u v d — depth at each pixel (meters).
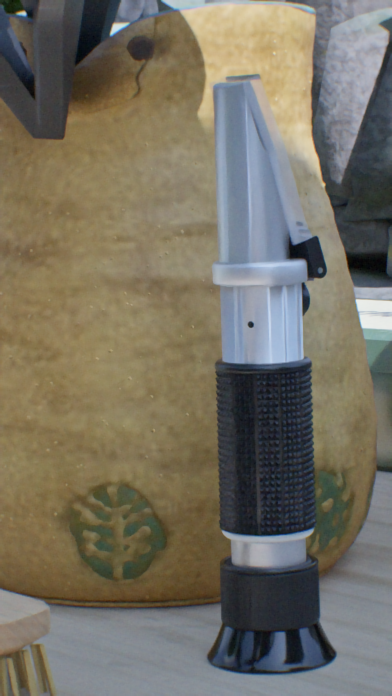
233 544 0.564
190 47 0.619
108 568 0.623
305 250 0.554
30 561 0.631
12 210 0.633
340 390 0.646
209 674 0.555
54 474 0.618
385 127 1.851
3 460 0.627
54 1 0.558
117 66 0.608
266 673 0.553
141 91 0.617
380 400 0.858
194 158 0.624
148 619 0.619
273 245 0.548
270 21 0.634
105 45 0.605
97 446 0.614
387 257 1.970
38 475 0.621
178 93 0.621
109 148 0.622
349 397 0.651
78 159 0.624
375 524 0.752
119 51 0.608
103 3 0.609
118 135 0.621
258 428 0.551
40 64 0.582
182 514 0.616
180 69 0.619
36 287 0.624
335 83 1.865
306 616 0.559
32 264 0.626
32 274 0.625
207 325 0.617
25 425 0.622
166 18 0.614
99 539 0.620
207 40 0.621
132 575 0.624
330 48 1.860
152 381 0.613
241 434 0.553
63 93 0.594
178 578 0.624
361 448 0.657
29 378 0.622
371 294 1.899
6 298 0.630
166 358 0.614
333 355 0.645
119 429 0.613
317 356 0.638
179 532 0.617
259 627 0.556
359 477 0.657
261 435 0.551
